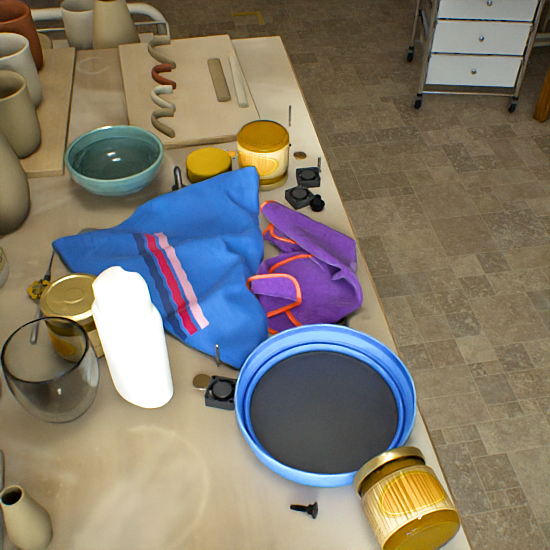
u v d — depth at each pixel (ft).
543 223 7.208
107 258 2.684
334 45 9.891
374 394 2.328
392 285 6.548
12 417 2.260
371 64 9.519
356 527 2.013
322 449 2.175
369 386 2.351
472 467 5.215
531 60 9.656
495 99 8.918
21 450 2.176
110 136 3.155
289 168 3.230
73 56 3.874
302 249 2.812
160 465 2.145
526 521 4.921
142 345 2.032
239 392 2.262
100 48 4.355
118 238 2.810
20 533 1.848
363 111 8.677
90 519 2.019
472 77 8.365
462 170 7.837
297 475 2.025
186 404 2.304
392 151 8.079
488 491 5.081
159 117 3.442
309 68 9.419
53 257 2.791
